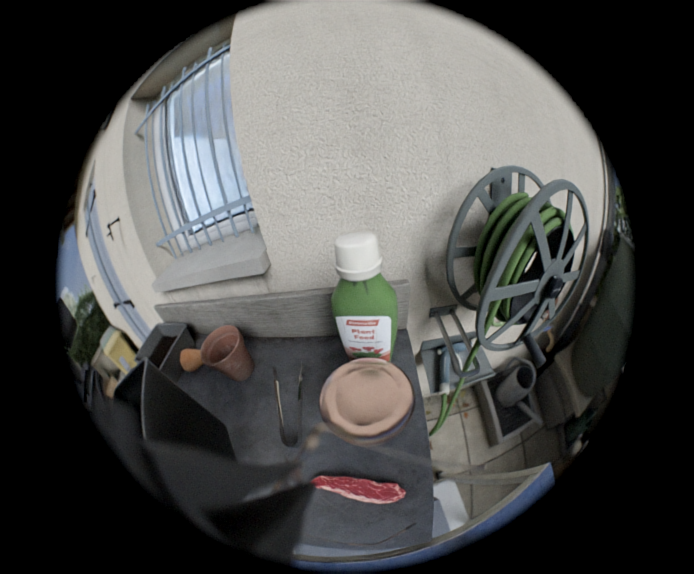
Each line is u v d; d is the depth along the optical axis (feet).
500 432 1.604
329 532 0.226
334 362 1.201
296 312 1.276
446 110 0.671
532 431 1.309
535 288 0.624
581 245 0.931
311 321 1.322
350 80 0.617
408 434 0.712
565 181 0.270
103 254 1.253
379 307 0.739
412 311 1.612
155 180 1.266
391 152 0.899
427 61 0.437
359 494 0.440
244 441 0.716
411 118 0.751
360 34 0.328
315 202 1.104
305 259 1.346
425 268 1.351
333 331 1.376
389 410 0.580
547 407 1.394
